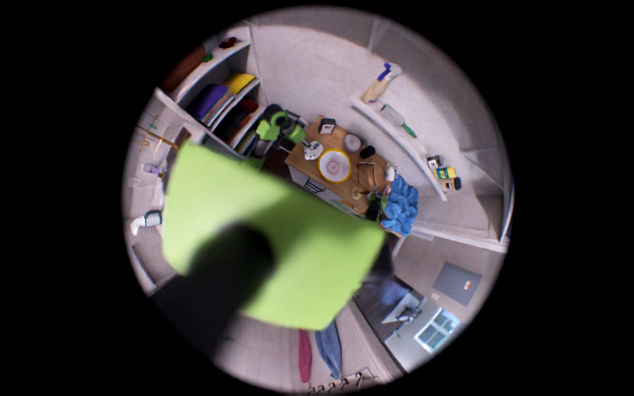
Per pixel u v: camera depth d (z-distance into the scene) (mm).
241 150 954
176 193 80
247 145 993
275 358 533
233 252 57
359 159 756
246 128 804
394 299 2067
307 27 135
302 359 510
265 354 543
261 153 392
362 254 119
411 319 1810
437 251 1109
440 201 619
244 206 98
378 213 475
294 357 600
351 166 695
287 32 163
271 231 102
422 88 207
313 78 429
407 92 268
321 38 186
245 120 731
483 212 249
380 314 2020
